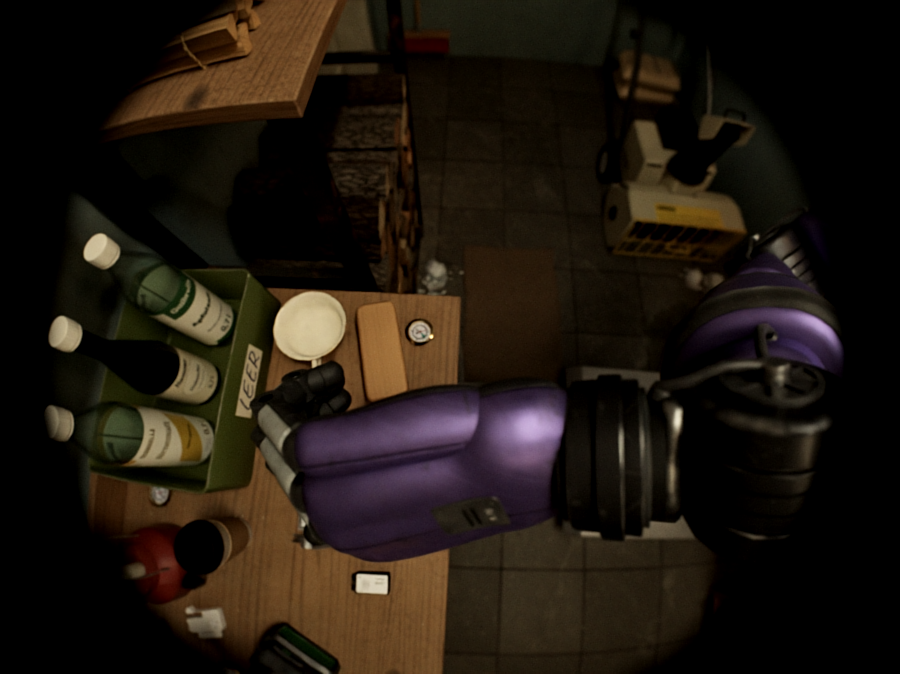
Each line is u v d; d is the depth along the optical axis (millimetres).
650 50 1833
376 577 444
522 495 185
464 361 1410
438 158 1750
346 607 442
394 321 525
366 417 191
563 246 1580
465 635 1117
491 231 1609
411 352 553
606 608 1131
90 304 440
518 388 188
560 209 1644
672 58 1850
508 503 190
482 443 178
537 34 1852
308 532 309
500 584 1169
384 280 789
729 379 160
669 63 1709
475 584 1170
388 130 803
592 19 1719
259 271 634
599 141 1783
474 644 1106
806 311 181
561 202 1656
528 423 175
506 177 1706
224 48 289
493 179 1703
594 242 1586
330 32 332
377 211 715
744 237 1445
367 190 748
